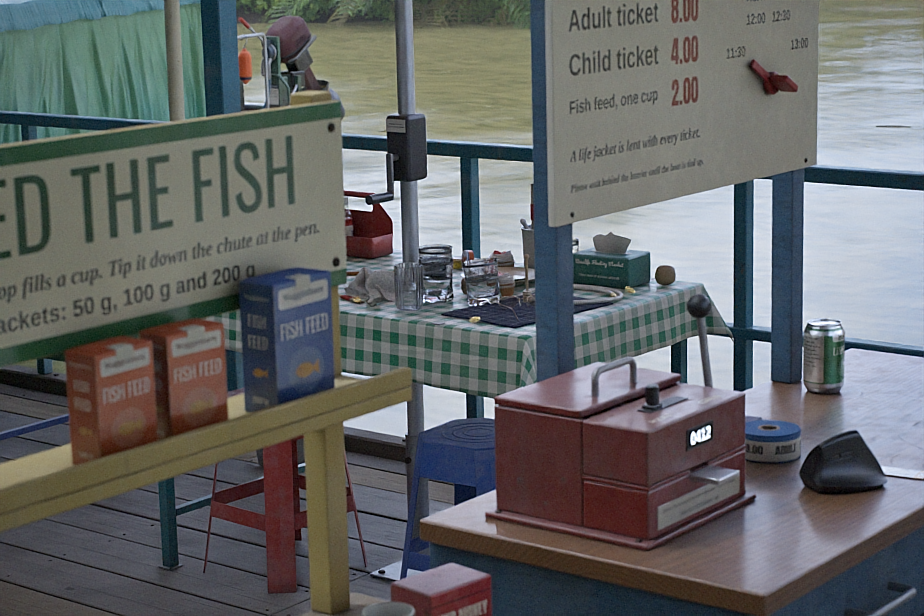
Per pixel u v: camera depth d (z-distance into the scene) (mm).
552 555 2490
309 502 2431
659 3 2845
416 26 35881
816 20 3214
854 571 2545
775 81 3083
